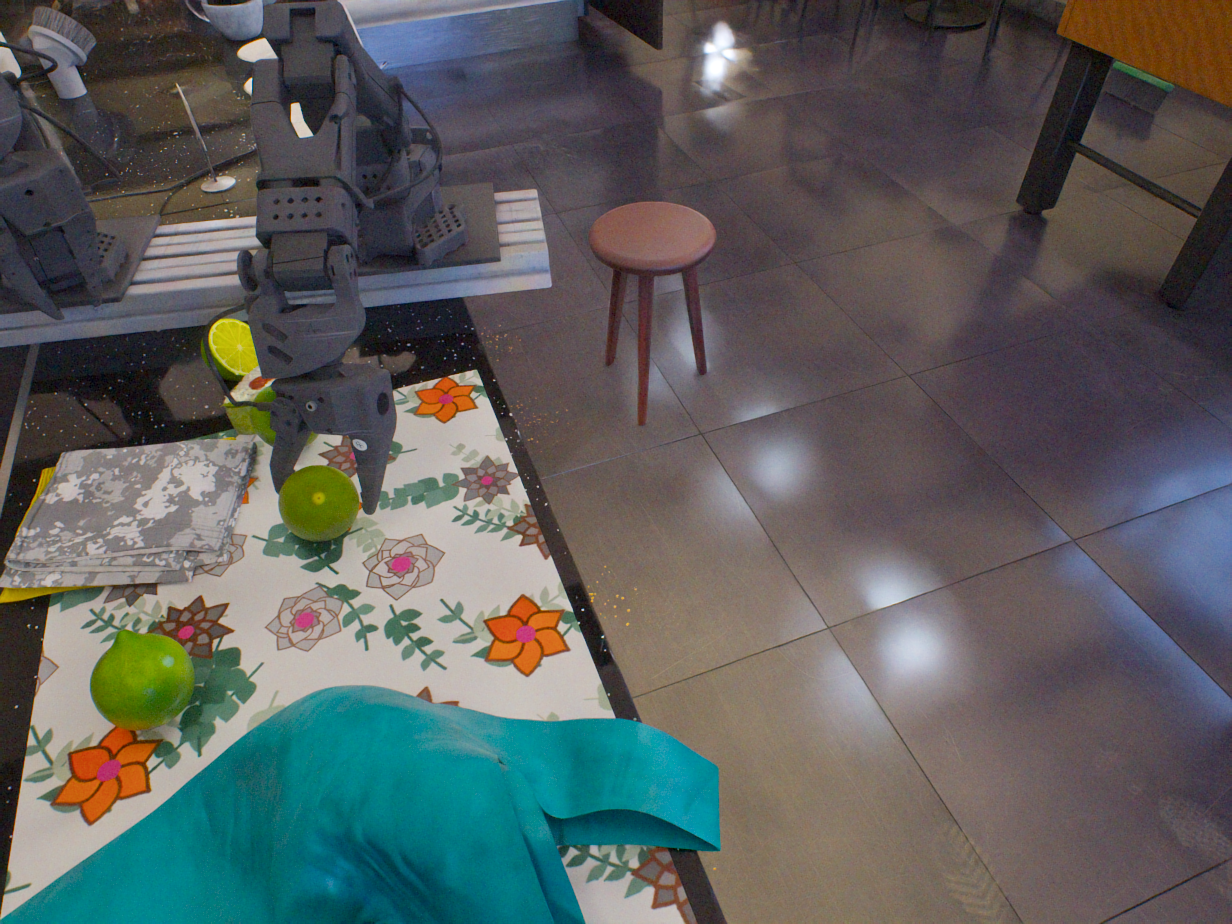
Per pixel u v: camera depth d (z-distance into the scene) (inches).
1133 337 86.21
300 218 18.19
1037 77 137.66
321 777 14.29
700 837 15.62
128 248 29.16
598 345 87.47
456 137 126.16
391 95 22.60
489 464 23.44
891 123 125.96
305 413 19.22
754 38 154.72
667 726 56.35
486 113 132.47
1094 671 58.56
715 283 95.45
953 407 79.03
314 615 19.88
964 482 71.98
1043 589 63.71
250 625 19.71
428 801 13.20
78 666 19.02
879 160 117.07
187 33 51.70
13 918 14.91
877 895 48.44
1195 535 67.14
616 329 81.07
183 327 28.75
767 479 72.81
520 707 18.01
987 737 55.24
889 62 144.21
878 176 113.56
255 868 15.35
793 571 65.52
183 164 38.14
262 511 22.35
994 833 50.80
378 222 25.86
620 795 15.73
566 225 105.98
